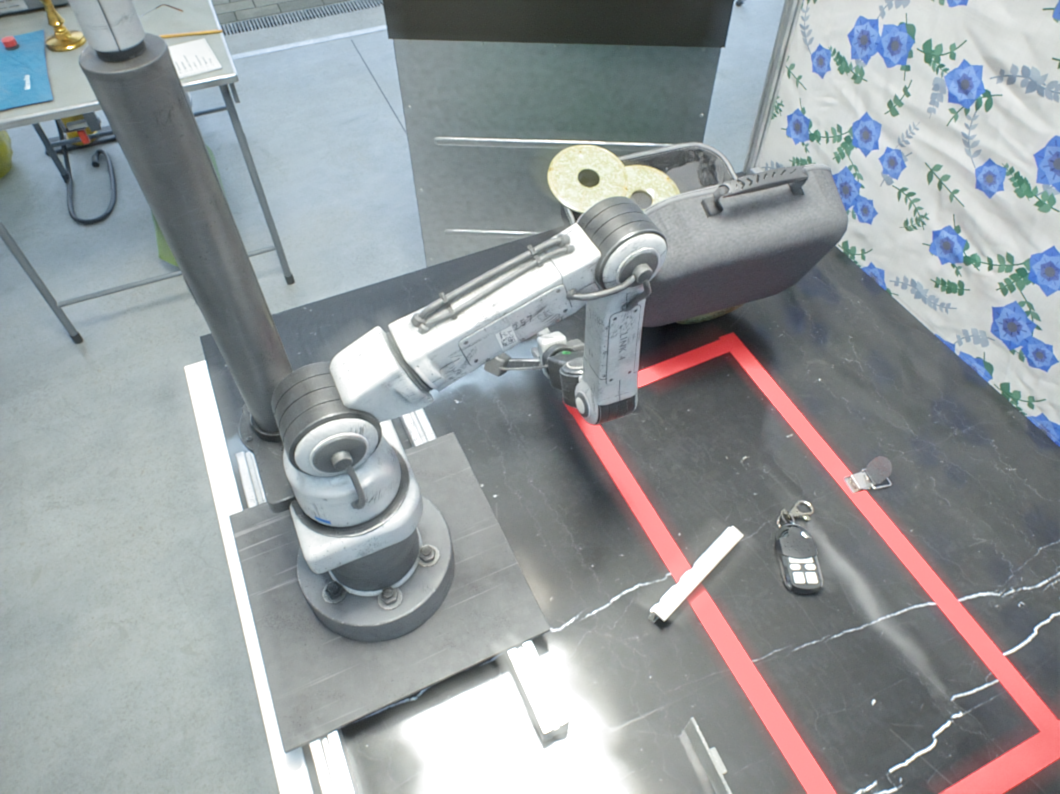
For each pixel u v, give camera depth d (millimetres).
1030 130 903
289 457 603
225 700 1493
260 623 819
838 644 839
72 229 2435
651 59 1568
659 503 956
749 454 1003
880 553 910
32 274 1912
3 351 2094
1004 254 990
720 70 3074
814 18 1153
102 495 1796
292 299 2223
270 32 3300
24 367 2056
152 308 2201
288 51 3189
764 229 914
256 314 625
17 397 1989
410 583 800
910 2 993
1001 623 854
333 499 644
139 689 1507
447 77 1626
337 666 789
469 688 810
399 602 784
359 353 611
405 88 1652
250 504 921
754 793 745
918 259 1123
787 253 950
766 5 3451
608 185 1177
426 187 1853
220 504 960
